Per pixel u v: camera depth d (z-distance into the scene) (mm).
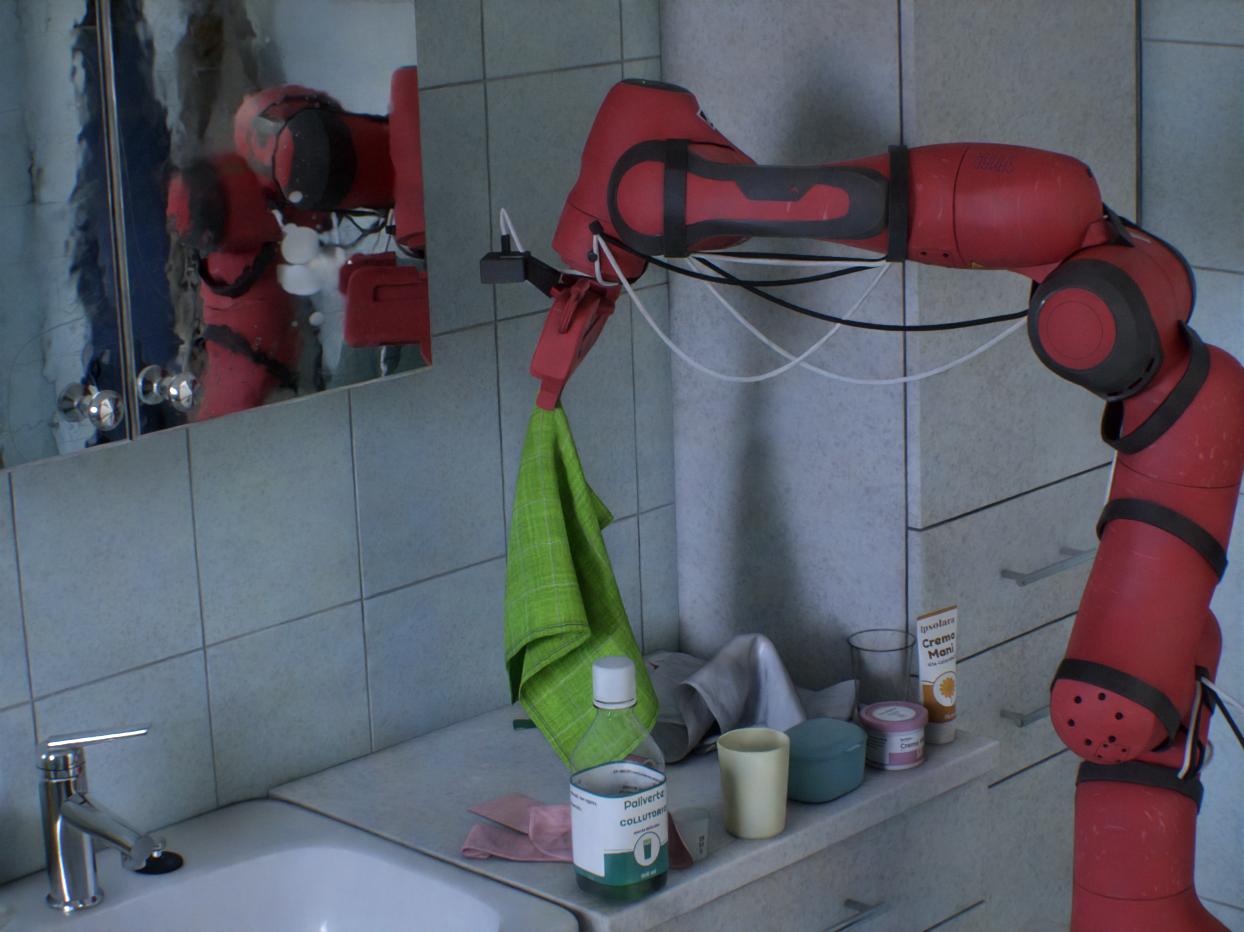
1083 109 2866
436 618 2776
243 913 2474
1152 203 2968
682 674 2873
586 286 2434
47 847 2355
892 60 2663
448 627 2791
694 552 3006
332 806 2592
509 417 2808
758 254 2407
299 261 2376
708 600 3006
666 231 2314
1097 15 2860
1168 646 2242
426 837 2507
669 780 2630
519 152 2760
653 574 3005
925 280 2709
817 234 2279
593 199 2439
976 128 2734
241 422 2553
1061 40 2819
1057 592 2967
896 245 2282
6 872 2430
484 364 2770
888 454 2775
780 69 2770
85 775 2350
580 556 2555
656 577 3010
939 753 2673
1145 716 2220
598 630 2567
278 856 2491
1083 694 2230
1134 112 2938
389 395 2683
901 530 2783
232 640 2587
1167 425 2211
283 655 2635
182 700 2551
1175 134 2927
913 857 2651
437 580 2769
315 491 2633
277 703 2638
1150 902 2332
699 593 3014
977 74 2722
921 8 2641
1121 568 2259
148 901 2400
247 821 2559
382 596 2718
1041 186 2231
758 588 2947
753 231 2297
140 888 2406
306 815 2570
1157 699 2223
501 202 2753
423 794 2616
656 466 2982
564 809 2502
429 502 2744
